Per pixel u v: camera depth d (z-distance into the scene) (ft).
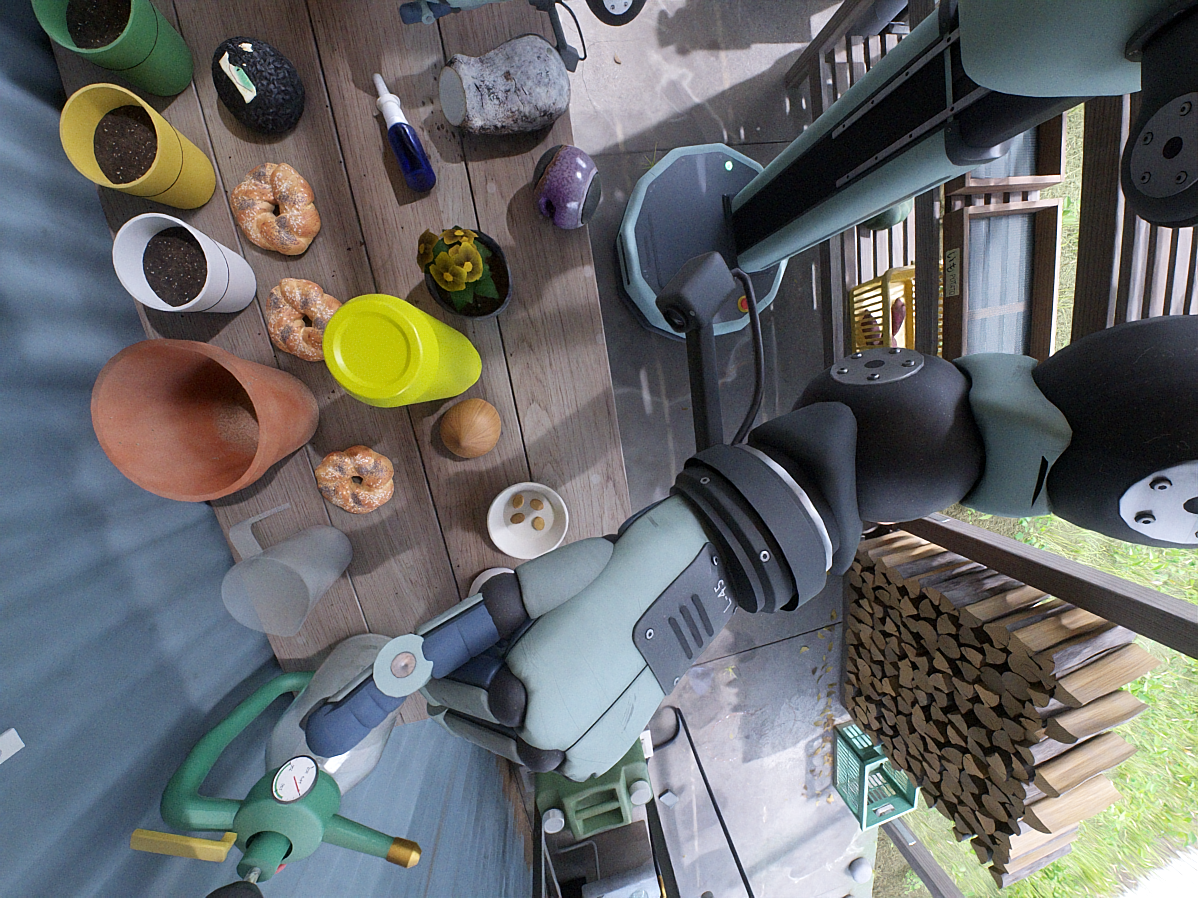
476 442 1.427
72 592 1.039
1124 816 8.399
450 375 0.938
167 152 1.048
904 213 3.604
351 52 1.249
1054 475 0.341
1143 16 0.681
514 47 1.127
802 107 3.980
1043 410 0.327
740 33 3.731
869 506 0.435
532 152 1.407
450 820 3.068
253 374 1.083
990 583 3.788
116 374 0.998
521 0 1.298
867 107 1.825
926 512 0.421
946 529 4.226
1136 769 8.608
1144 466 0.280
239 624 1.574
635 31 3.581
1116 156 1.769
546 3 1.061
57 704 0.937
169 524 1.323
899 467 0.392
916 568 4.269
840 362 0.473
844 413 0.406
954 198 2.757
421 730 2.870
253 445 1.404
